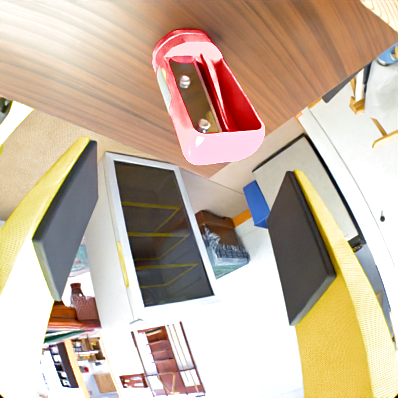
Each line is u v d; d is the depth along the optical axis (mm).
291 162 1890
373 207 1231
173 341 2873
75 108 161
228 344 2551
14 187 1415
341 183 1365
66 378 4321
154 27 134
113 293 1235
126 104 174
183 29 139
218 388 2468
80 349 8143
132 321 1091
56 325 1166
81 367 7582
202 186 2106
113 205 1297
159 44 141
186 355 2812
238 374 2391
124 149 1505
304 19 151
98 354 8308
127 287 1130
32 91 137
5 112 555
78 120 170
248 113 130
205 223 2380
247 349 2417
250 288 2563
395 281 1063
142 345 3238
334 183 1871
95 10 112
